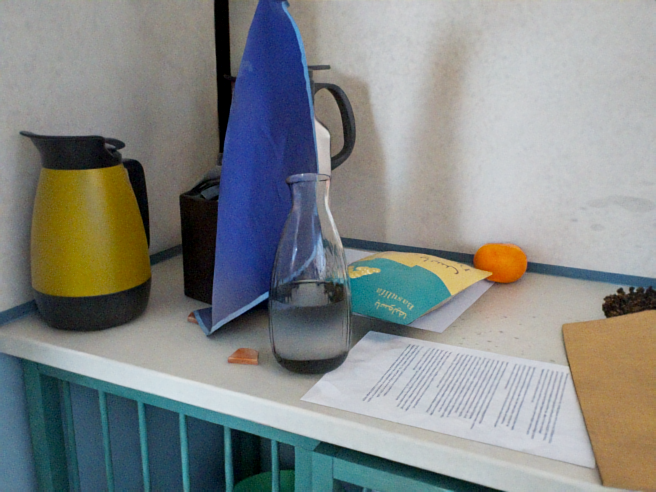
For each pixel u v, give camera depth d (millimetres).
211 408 611
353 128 951
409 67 942
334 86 918
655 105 819
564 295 843
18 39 717
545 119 879
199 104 1010
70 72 785
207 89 1023
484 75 900
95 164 695
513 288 868
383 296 706
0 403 755
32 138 685
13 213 739
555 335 722
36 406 756
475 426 541
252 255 683
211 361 656
